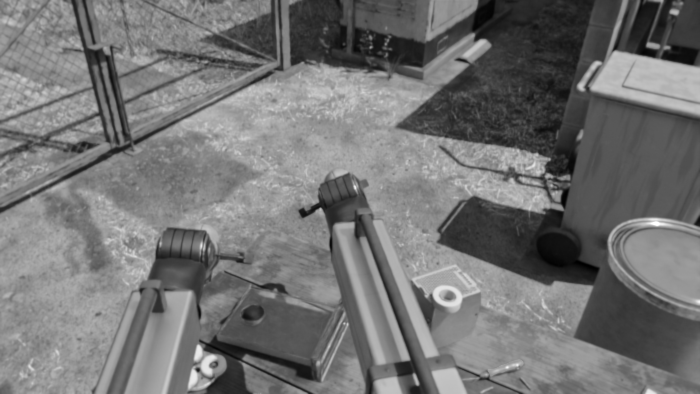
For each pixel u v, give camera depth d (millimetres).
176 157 3303
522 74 4520
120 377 477
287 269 1325
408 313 551
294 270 1323
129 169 3180
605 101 2109
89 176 3109
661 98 2037
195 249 688
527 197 3050
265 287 1276
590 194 2342
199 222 2789
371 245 633
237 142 3471
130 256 2564
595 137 2199
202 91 3749
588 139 2226
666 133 2051
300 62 4609
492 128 3718
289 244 1402
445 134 3631
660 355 1592
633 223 1790
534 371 1099
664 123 2036
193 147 3405
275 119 3744
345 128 3663
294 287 1276
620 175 2229
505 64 4694
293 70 4452
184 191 3011
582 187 2341
